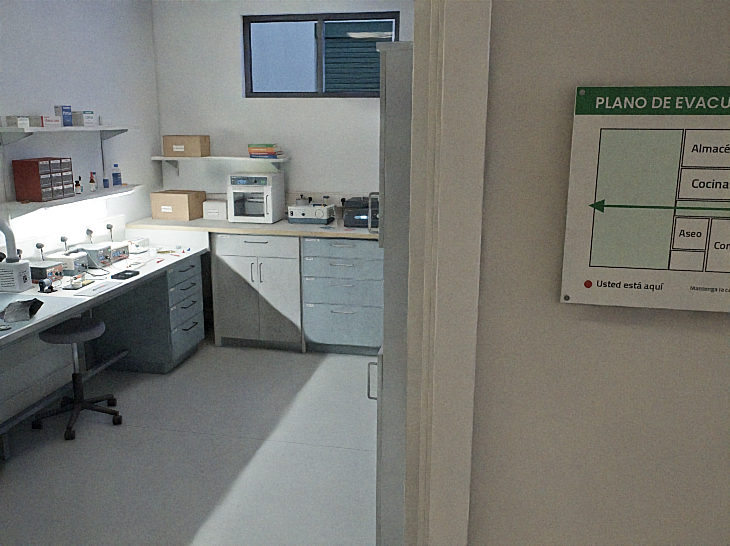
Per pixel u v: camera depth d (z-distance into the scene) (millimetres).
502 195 937
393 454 2278
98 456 3307
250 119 5057
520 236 945
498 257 957
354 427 3626
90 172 4117
